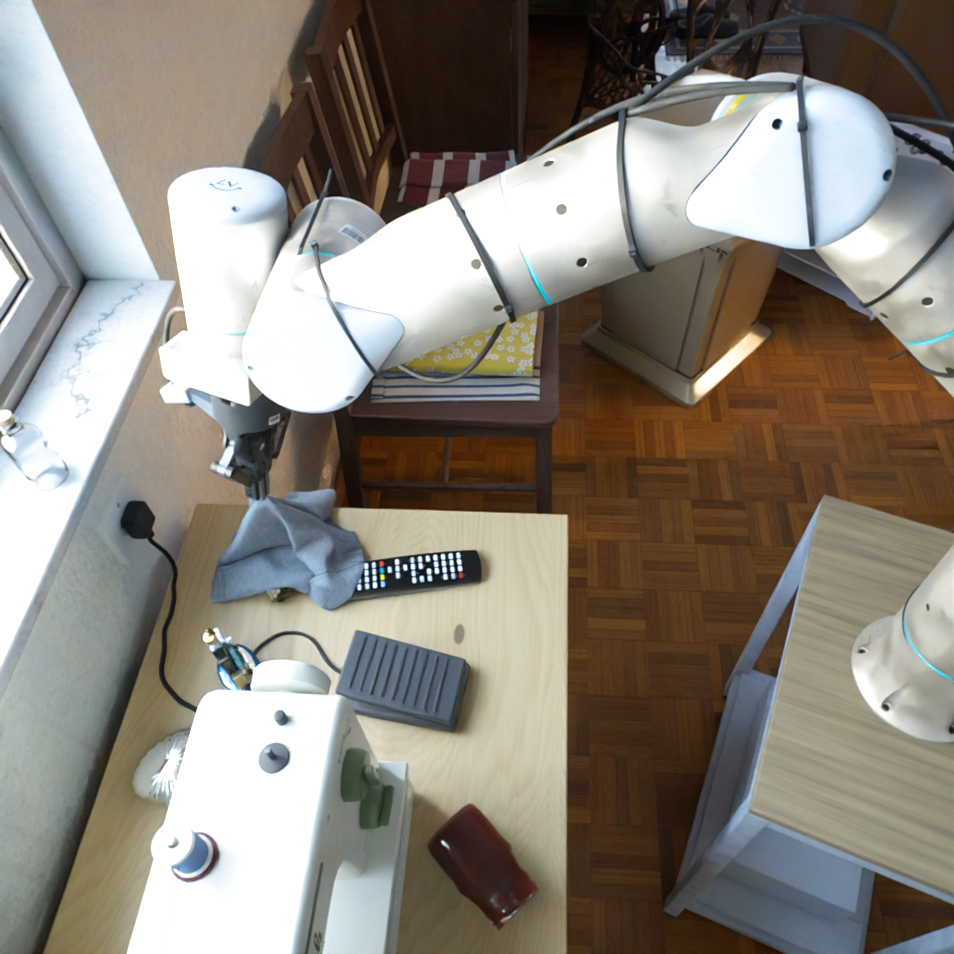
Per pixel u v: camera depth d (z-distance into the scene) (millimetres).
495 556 1052
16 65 835
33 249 968
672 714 1669
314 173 1527
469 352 1617
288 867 571
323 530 997
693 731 1647
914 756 908
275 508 942
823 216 521
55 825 862
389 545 1067
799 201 518
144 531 971
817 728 931
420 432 1634
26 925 817
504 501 2008
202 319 728
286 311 590
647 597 1834
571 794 1580
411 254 583
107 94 921
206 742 627
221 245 673
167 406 1090
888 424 2116
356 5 1769
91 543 915
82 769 910
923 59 2426
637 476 2041
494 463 2082
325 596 991
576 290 596
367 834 754
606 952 1418
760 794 889
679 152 531
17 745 794
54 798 859
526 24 2844
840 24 553
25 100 866
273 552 1031
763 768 906
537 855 833
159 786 850
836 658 981
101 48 906
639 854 1511
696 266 1868
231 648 906
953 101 2528
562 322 2393
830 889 1242
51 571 800
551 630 985
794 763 908
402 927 798
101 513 933
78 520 845
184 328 1135
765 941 1306
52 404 927
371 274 591
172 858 535
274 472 1535
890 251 593
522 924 796
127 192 971
